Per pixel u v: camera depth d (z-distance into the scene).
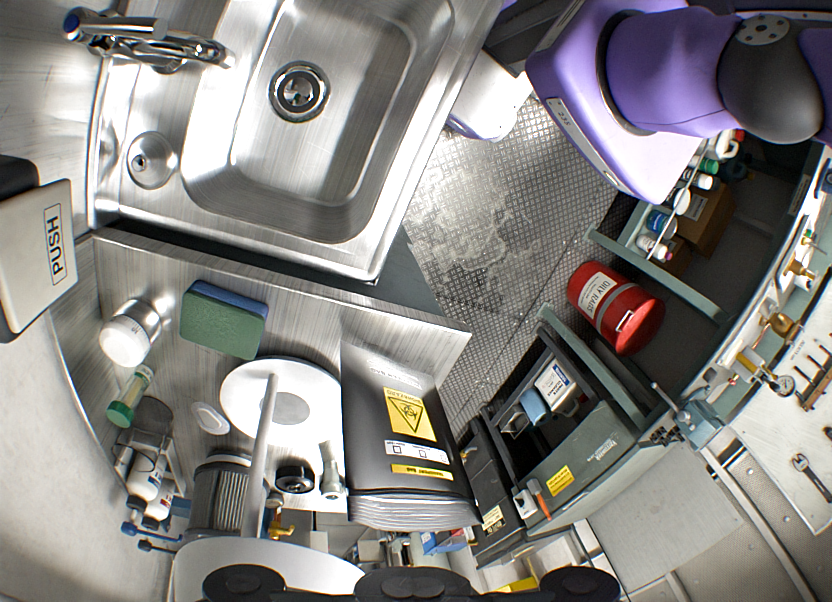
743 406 0.945
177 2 0.155
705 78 0.156
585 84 0.252
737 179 0.983
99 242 0.222
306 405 0.392
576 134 0.319
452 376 1.775
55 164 0.135
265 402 0.310
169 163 0.242
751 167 0.950
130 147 0.216
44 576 0.100
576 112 0.278
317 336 0.356
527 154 1.156
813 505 0.447
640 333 1.217
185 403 0.365
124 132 0.207
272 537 0.571
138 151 0.221
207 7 0.170
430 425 0.319
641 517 1.187
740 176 0.877
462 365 1.743
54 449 0.175
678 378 1.319
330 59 0.321
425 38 0.302
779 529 0.560
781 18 0.067
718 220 1.032
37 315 0.090
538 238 1.393
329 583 0.174
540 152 1.160
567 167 1.219
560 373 1.536
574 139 0.335
